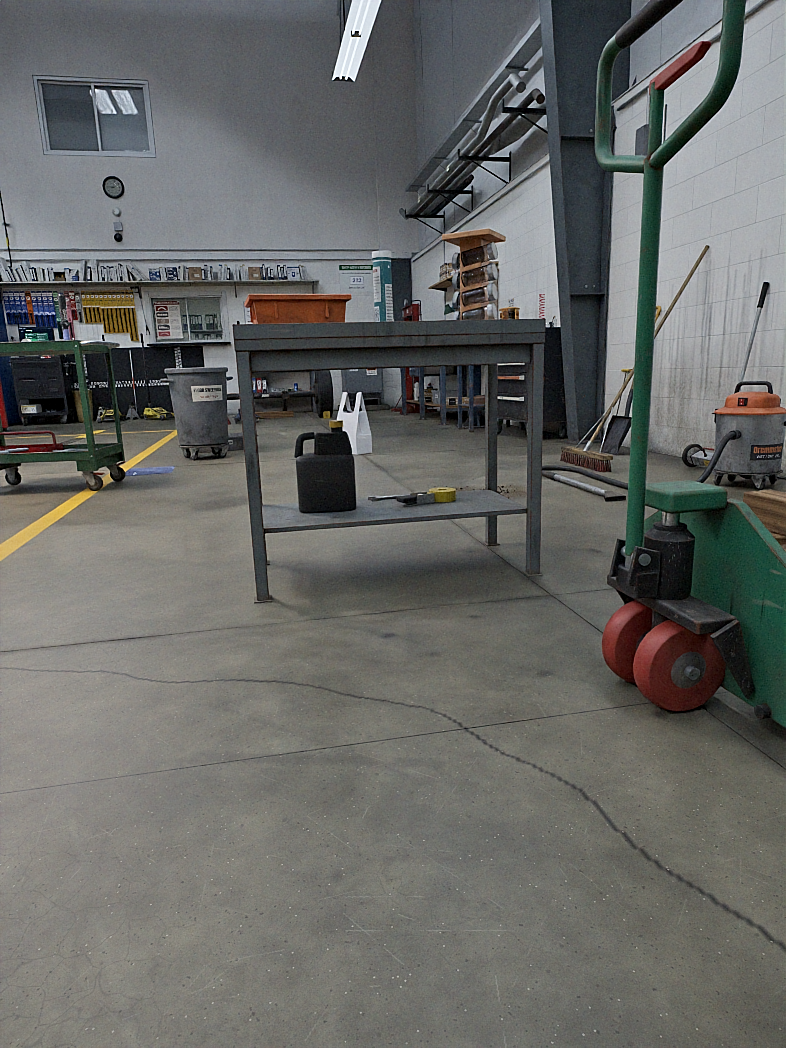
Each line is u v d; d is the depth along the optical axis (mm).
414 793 1050
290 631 1733
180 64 10669
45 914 835
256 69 10898
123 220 10997
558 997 702
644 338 1148
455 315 2084
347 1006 700
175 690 1426
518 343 1950
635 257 5050
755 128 3779
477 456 5095
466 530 2759
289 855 924
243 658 1576
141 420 11212
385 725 1255
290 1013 695
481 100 7777
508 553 2394
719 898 824
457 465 4650
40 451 4193
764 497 1708
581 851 912
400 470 4505
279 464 5022
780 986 706
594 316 5564
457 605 1883
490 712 1290
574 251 5408
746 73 3813
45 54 10282
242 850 936
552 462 4639
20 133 10444
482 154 7497
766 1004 687
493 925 796
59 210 10782
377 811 1010
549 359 5890
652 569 1231
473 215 8549
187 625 1800
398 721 1268
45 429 9790
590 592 1953
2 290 10879
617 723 1235
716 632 1142
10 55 10196
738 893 831
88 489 4146
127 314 11313
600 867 882
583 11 5015
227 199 11238
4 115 10350
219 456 5552
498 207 7688
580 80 5121
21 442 7713
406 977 731
